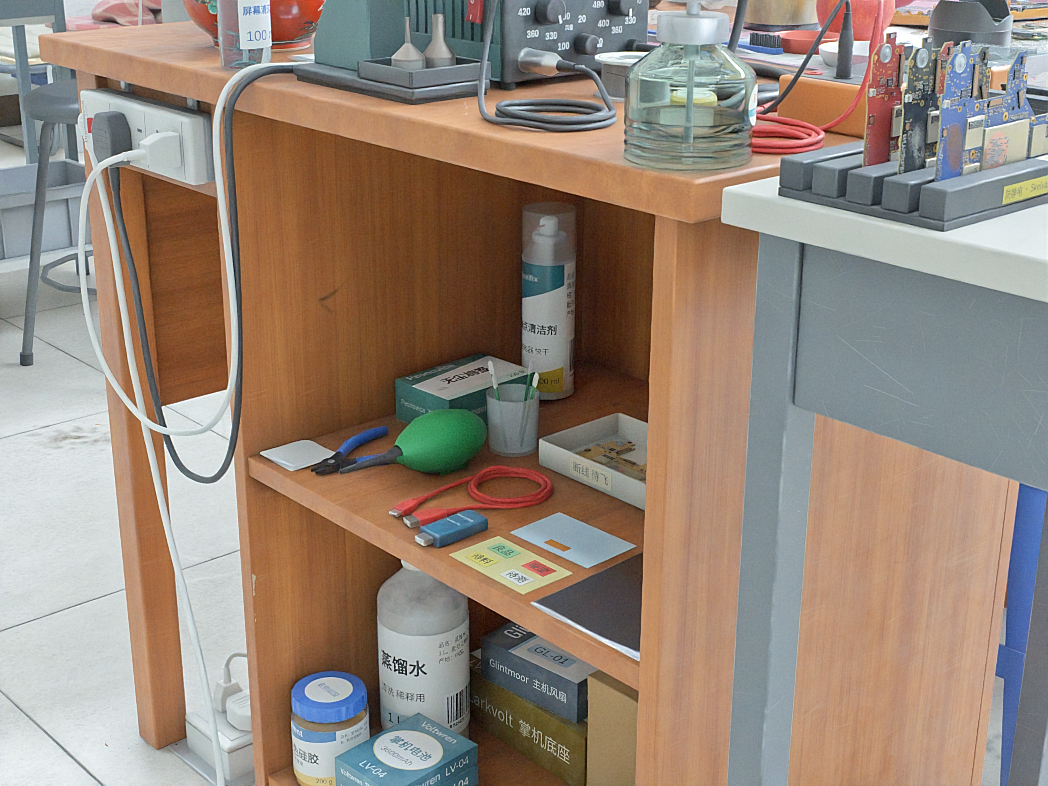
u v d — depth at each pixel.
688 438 0.958
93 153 1.417
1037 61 1.191
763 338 0.861
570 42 1.156
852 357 0.822
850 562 1.123
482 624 1.618
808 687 1.130
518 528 1.222
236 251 1.212
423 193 1.412
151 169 1.321
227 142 1.176
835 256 0.815
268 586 1.411
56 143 4.487
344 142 1.338
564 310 1.466
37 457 2.408
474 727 1.551
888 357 0.804
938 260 0.745
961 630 1.266
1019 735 1.230
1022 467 0.758
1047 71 1.204
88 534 2.150
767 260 0.845
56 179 3.075
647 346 1.535
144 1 4.725
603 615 1.086
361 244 1.379
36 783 1.593
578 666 1.457
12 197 2.788
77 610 1.943
